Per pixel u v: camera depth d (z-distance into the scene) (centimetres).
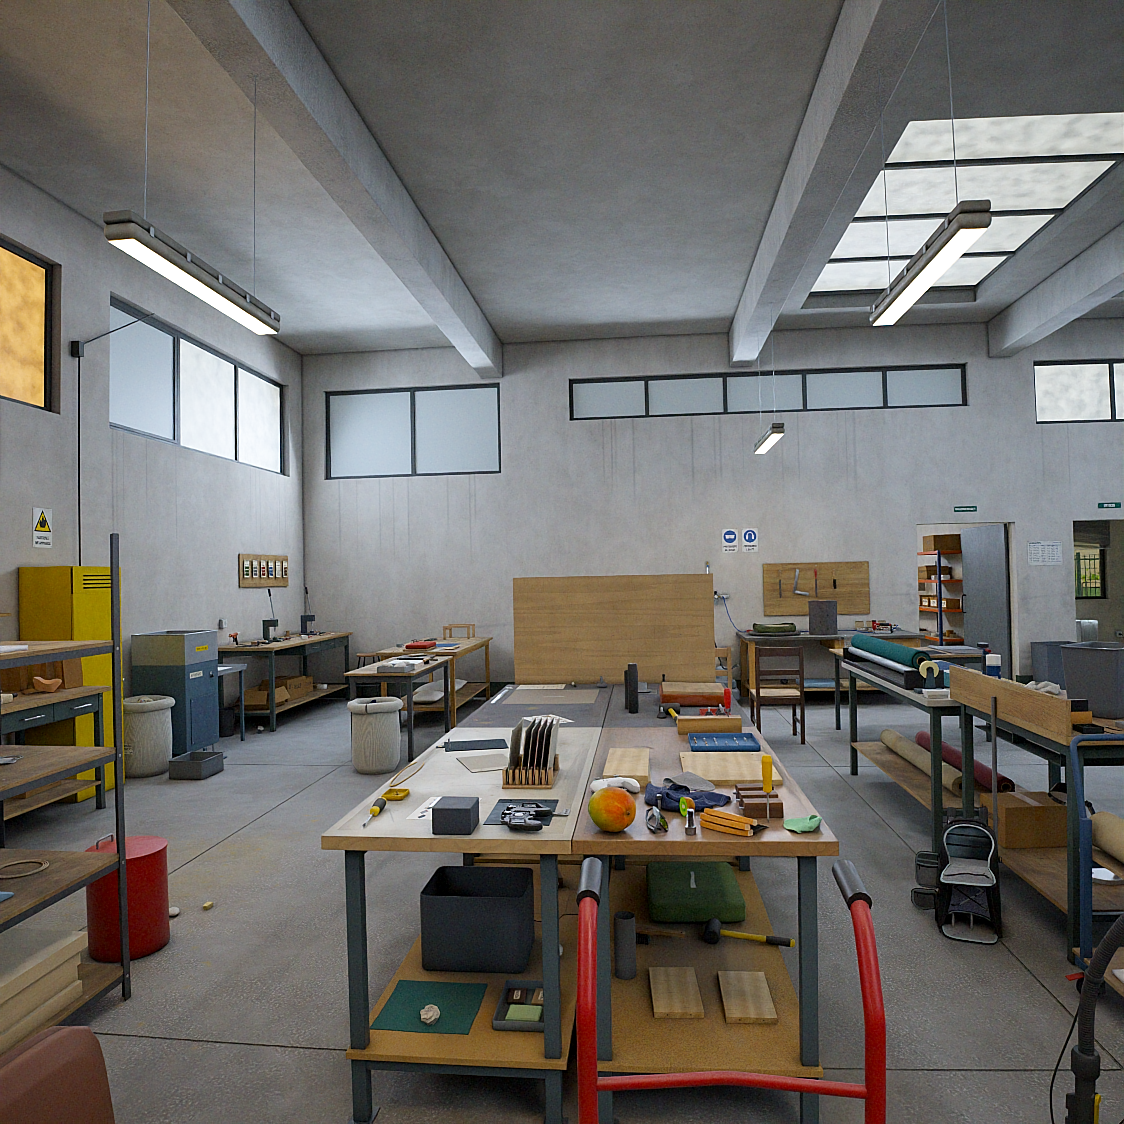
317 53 449.4
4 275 577.6
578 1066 98.2
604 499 1036.4
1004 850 377.0
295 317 925.2
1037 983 291.0
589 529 1037.8
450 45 452.6
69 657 271.7
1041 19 432.1
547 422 1045.6
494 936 269.3
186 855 455.1
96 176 585.0
